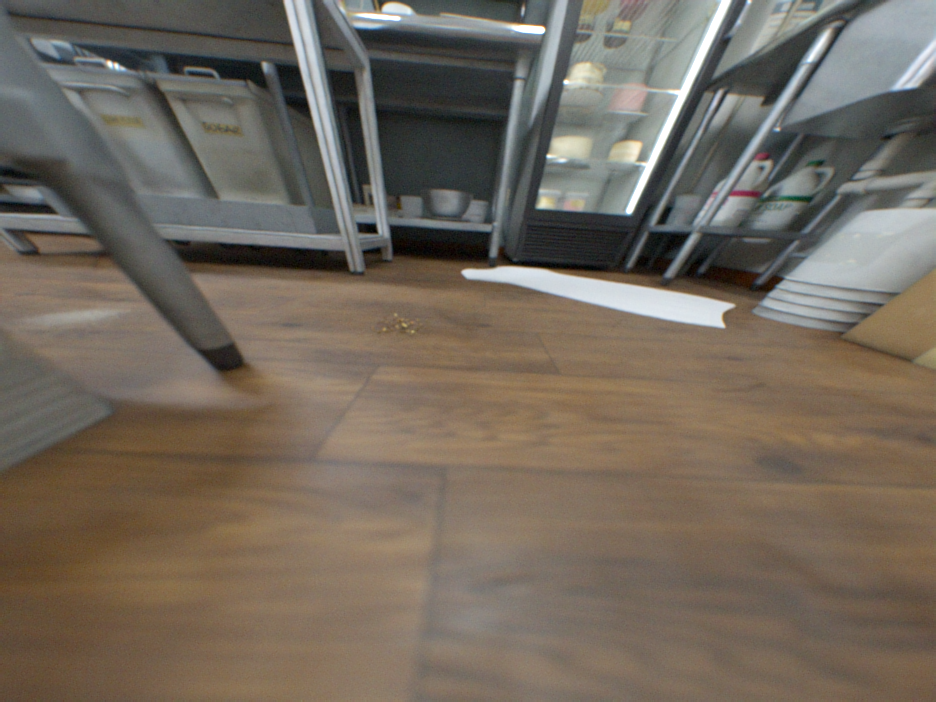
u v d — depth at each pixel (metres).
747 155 0.843
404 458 0.215
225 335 0.295
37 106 0.156
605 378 0.360
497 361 0.385
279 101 0.923
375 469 0.204
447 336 0.460
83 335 0.373
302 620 0.125
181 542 0.151
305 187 1.104
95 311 0.457
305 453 0.213
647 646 0.125
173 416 0.241
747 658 0.123
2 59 0.146
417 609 0.131
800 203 0.977
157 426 0.229
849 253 0.601
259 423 0.240
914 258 0.547
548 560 0.155
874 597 0.149
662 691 0.113
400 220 1.182
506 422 0.264
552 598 0.139
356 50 0.734
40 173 0.175
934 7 0.511
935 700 0.115
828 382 0.394
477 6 1.155
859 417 0.314
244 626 0.122
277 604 0.130
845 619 0.139
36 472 0.183
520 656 0.119
